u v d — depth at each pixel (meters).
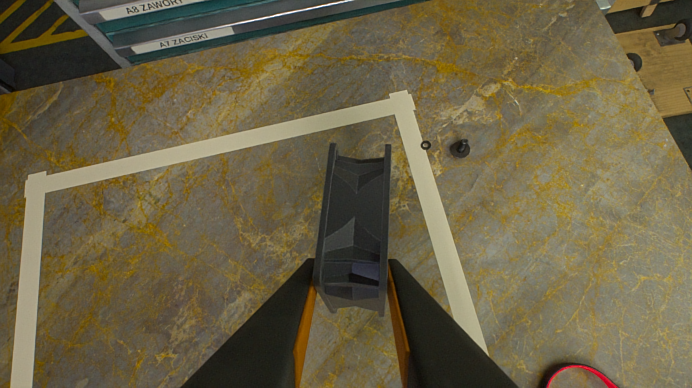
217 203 0.482
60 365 0.430
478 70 0.520
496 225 0.449
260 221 0.470
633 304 0.411
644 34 1.501
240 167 0.496
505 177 0.468
